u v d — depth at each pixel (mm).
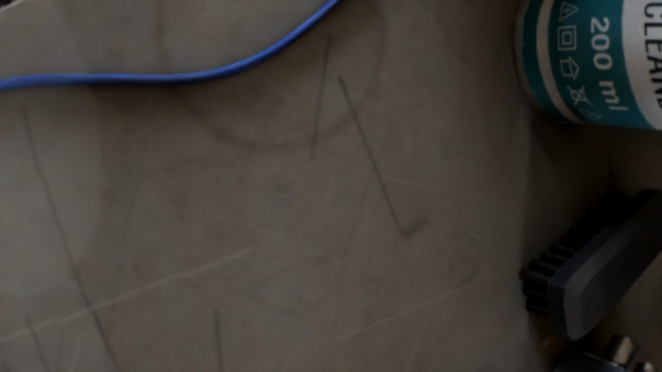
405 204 182
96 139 130
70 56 124
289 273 163
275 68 153
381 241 179
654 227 213
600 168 237
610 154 240
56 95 123
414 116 179
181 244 146
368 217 175
